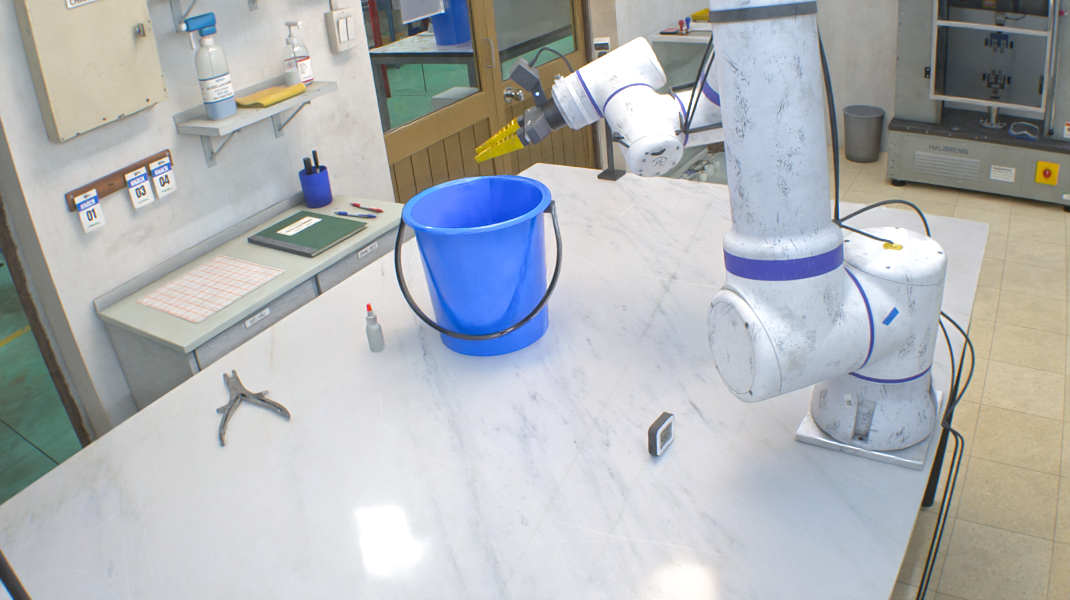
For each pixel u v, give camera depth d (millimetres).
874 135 4566
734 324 1040
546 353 1498
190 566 1073
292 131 2233
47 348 1824
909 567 1989
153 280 1905
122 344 1797
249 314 1732
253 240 2040
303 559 1077
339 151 2403
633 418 1298
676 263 1772
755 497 1104
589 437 1266
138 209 1856
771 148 946
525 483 1184
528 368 1460
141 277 1873
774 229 979
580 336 1540
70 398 1899
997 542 2005
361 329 1648
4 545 1118
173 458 1306
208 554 1094
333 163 2391
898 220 1861
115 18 1630
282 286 1801
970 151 3962
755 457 1179
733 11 909
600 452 1231
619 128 1385
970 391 2621
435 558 1063
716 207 2028
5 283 4406
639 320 1571
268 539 1117
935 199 4101
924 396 1125
